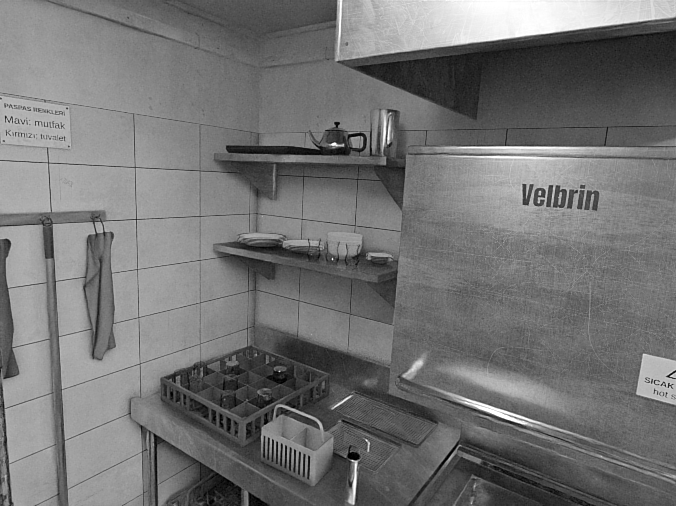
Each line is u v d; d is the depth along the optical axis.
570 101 1.410
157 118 1.746
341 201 1.955
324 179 1.995
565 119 1.424
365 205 1.887
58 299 1.537
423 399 1.013
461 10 0.733
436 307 0.970
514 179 0.849
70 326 1.583
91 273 1.559
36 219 1.442
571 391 0.832
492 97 1.544
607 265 0.776
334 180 1.964
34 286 1.470
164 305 1.889
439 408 0.993
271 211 2.201
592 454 0.756
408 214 0.985
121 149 1.646
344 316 2.014
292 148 1.725
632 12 0.604
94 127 1.557
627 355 0.774
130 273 1.743
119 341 1.744
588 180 0.779
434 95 1.264
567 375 0.833
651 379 0.757
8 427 1.465
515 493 1.470
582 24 0.639
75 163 1.522
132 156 1.684
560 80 1.420
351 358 1.986
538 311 0.850
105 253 1.588
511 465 1.542
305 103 2.009
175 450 2.044
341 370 2.026
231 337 2.235
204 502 2.029
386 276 1.567
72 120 1.495
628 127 1.331
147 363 1.861
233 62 2.010
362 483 1.390
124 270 1.720
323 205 2.014
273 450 1.431
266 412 1.616
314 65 1.959
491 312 0.902
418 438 1.643
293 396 1.733
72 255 1.555
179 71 1.796
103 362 1.702
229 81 2.006
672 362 0.738
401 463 1.499
